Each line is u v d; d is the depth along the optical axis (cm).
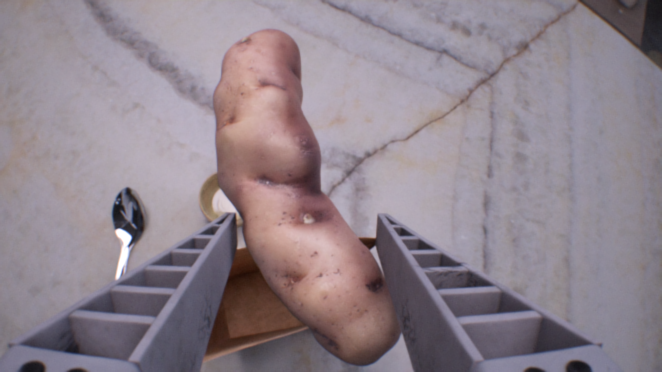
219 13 57.2
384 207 52.7
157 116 52.2
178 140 51.7
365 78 57.0
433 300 8.4
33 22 53.6
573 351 6.1
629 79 64.4
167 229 48.8
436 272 10.0
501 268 52.5
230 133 13.7
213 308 11.3
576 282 53.3
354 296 13.2
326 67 56.8
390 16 60.4
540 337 7.6
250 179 14.2
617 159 59.5
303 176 14.2
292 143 13.7
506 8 64.1
